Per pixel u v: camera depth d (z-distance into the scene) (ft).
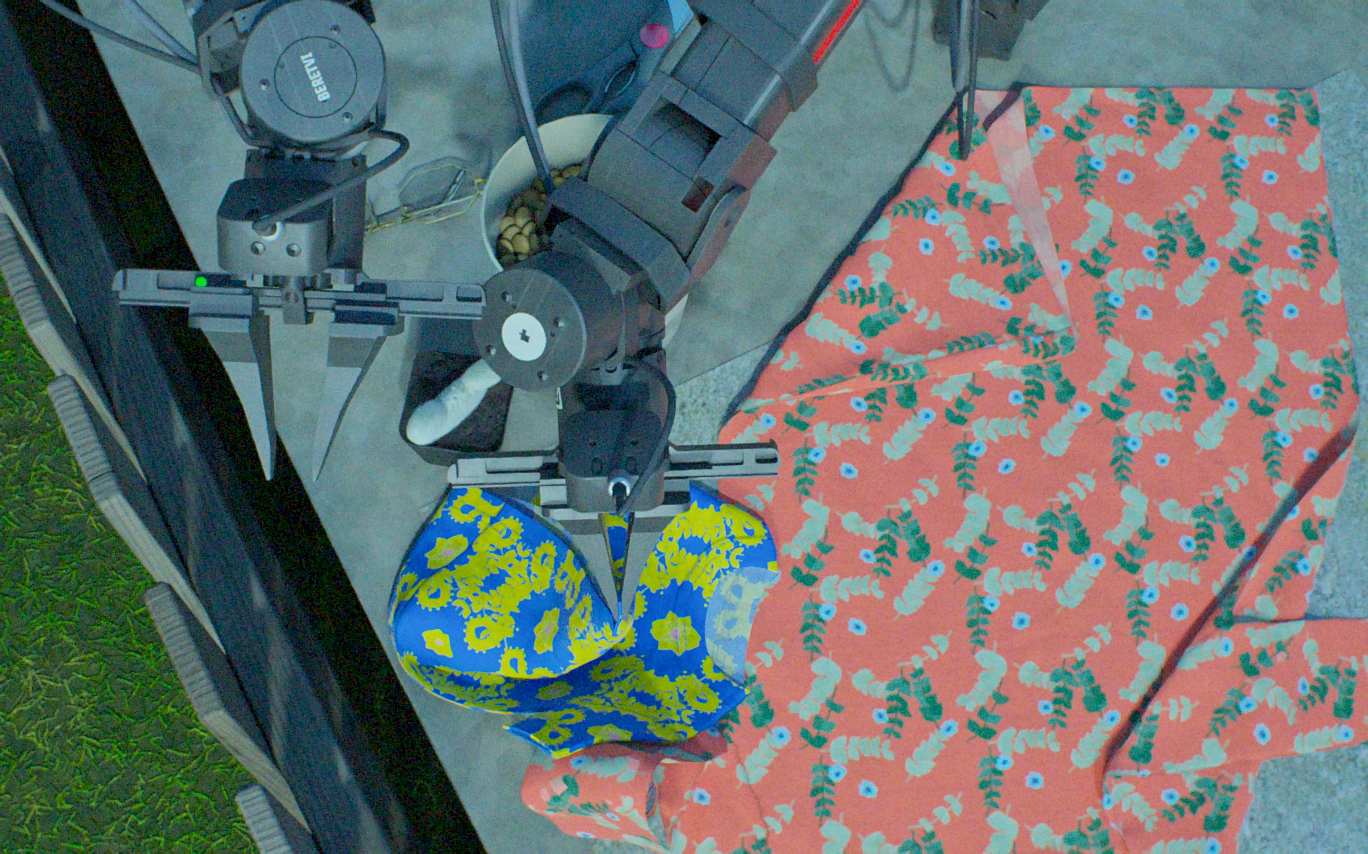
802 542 4.217
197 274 3.144
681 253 3.340
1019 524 4.234
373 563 4.202
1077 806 4.036
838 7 3.246
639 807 3.698
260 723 4.049
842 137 4.543
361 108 2.866
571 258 3.284
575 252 3.296
